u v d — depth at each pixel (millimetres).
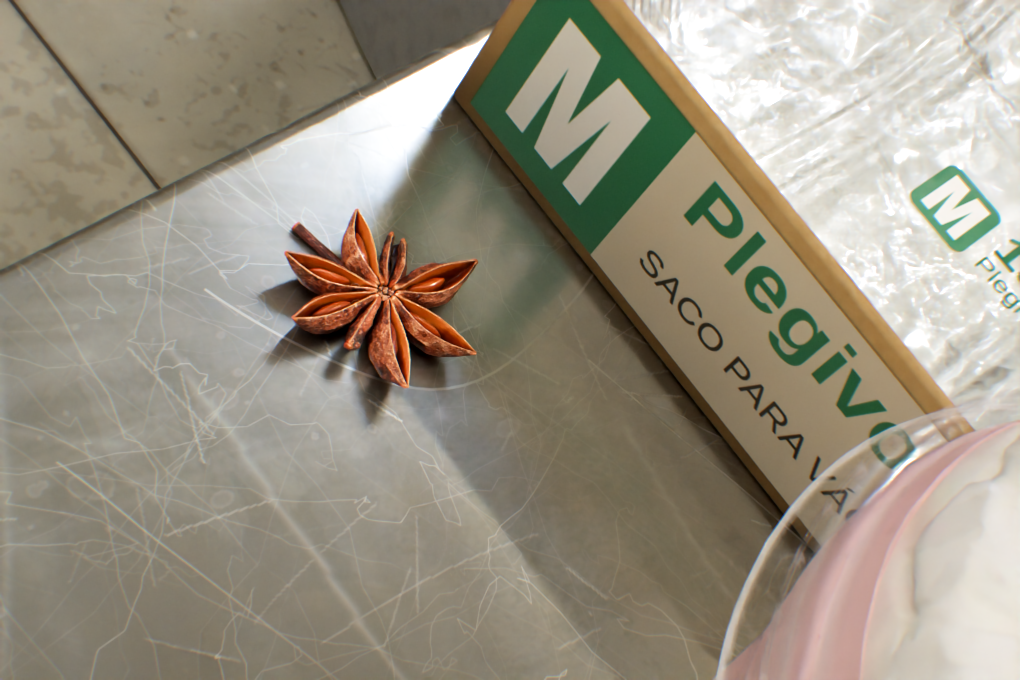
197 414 282
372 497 288
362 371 298
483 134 332
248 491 279
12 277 280
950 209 333
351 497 286
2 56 1315
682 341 317
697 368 317
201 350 288
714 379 315
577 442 309
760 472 318
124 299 286
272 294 298
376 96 327
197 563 270
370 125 323
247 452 282
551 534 298
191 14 1404
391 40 1393
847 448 299
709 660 299
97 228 291
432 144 327
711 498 315
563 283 324
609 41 296
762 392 308
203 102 1369
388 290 301
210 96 1375
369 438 293
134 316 286
